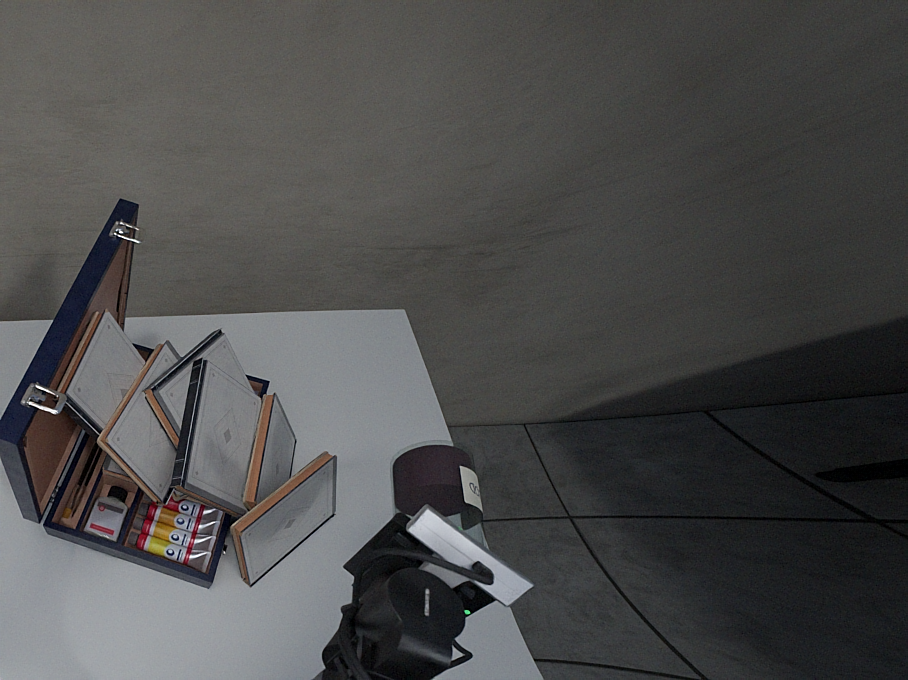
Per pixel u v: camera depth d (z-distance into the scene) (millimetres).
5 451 521
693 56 890
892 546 1670
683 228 1142
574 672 1481
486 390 1615
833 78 984
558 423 1846
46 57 727
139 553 736
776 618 1577
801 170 1101
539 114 879
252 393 749
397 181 925
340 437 875
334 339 968
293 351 955
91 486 826
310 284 1157
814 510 1710
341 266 1110
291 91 780
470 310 1259
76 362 597
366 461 855
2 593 754
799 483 1745
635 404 1772
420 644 314
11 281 1105
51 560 776
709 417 1848
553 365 1509
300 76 766
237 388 726
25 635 728
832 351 1624
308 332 975
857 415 1836
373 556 363
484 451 1792
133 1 687
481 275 1153
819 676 1527
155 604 748
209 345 727
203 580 722
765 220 1177
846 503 1722
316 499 738
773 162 1071
